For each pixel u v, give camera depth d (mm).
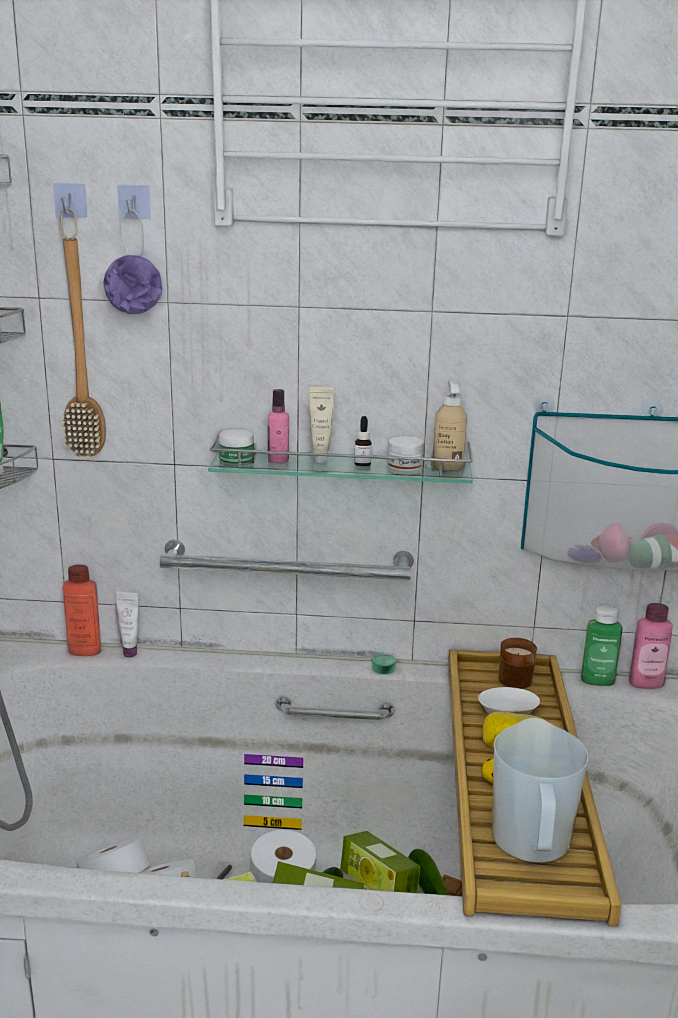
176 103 1787
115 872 1559
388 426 1979
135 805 2232
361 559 2090
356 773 2180
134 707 2166
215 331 1935
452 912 1495
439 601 2113
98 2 1736
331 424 1914
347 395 1962
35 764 2172
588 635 2063
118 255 1895
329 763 2178
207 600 2153
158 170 1832
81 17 1747
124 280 1825
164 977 1570
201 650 2191
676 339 1874
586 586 2074
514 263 1845
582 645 2125
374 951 1518
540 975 1511
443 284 1869
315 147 1797
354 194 1822
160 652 2184
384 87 1752
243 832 2229
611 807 2074
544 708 1958
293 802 2210
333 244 1857
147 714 2170
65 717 2164
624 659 2130
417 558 2081
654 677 2076
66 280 1920
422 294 1879
